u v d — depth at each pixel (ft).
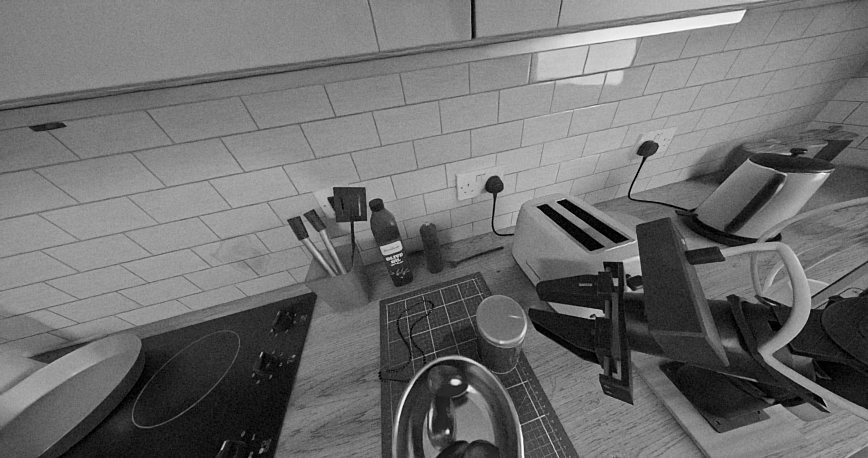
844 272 1.578
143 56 0.392
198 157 1.340
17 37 0.347
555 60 1.549
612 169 2.354
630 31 0.735
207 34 0.396
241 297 2.063
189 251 1.671
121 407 1.406
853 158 2.588
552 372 1.298
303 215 1.741
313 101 1.325
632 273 1.225
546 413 1.146
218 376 1.491
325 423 1.230
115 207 1.380
